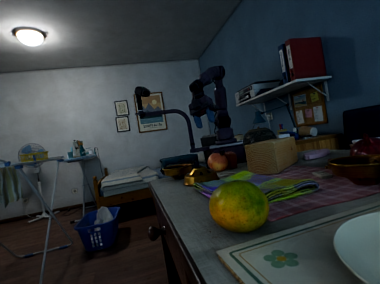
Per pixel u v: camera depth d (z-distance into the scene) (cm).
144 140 417.7
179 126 434.0
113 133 405.3
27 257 211.4
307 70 169.9
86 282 153.9
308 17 184.1
